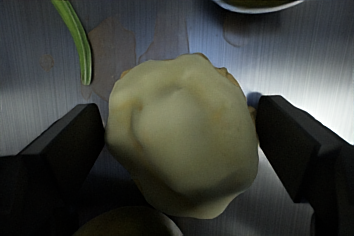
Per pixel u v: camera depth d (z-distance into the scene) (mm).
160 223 84
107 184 117
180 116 61
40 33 106
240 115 70
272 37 87
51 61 109
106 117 109
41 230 53
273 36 86
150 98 65
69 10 95
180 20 92
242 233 107
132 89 73
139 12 95
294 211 100
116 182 116
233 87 74
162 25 94
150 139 64
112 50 101
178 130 61
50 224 54
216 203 74
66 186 61
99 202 121
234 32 89
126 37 98
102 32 100
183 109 62
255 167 76
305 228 100
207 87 70
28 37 108
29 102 116
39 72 111
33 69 112
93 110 82
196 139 63
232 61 91
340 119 88
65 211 101
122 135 78
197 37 92
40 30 106
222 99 70
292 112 64
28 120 119
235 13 87
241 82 93
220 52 92
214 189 67
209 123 66
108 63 103
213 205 74
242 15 87
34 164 54
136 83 73
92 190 120
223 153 67
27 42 109
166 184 75
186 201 75
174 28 93
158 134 62
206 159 64
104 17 98
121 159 86
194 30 92
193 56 76
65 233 95
